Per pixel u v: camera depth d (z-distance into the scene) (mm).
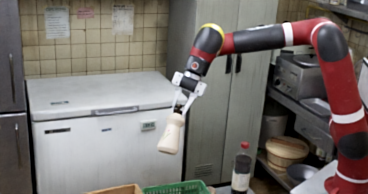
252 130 3120
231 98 2941
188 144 2939
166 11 3046
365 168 1732
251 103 3025
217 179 3158
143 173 2695
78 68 2944
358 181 1747
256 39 1577
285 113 3391
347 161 1750
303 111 2712
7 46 2075
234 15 2714
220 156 3090
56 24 2779
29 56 2787
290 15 3478
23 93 2188
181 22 2836
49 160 2411
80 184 2545
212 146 3028
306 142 3590
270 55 2939
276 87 2986
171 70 3083
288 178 2967
